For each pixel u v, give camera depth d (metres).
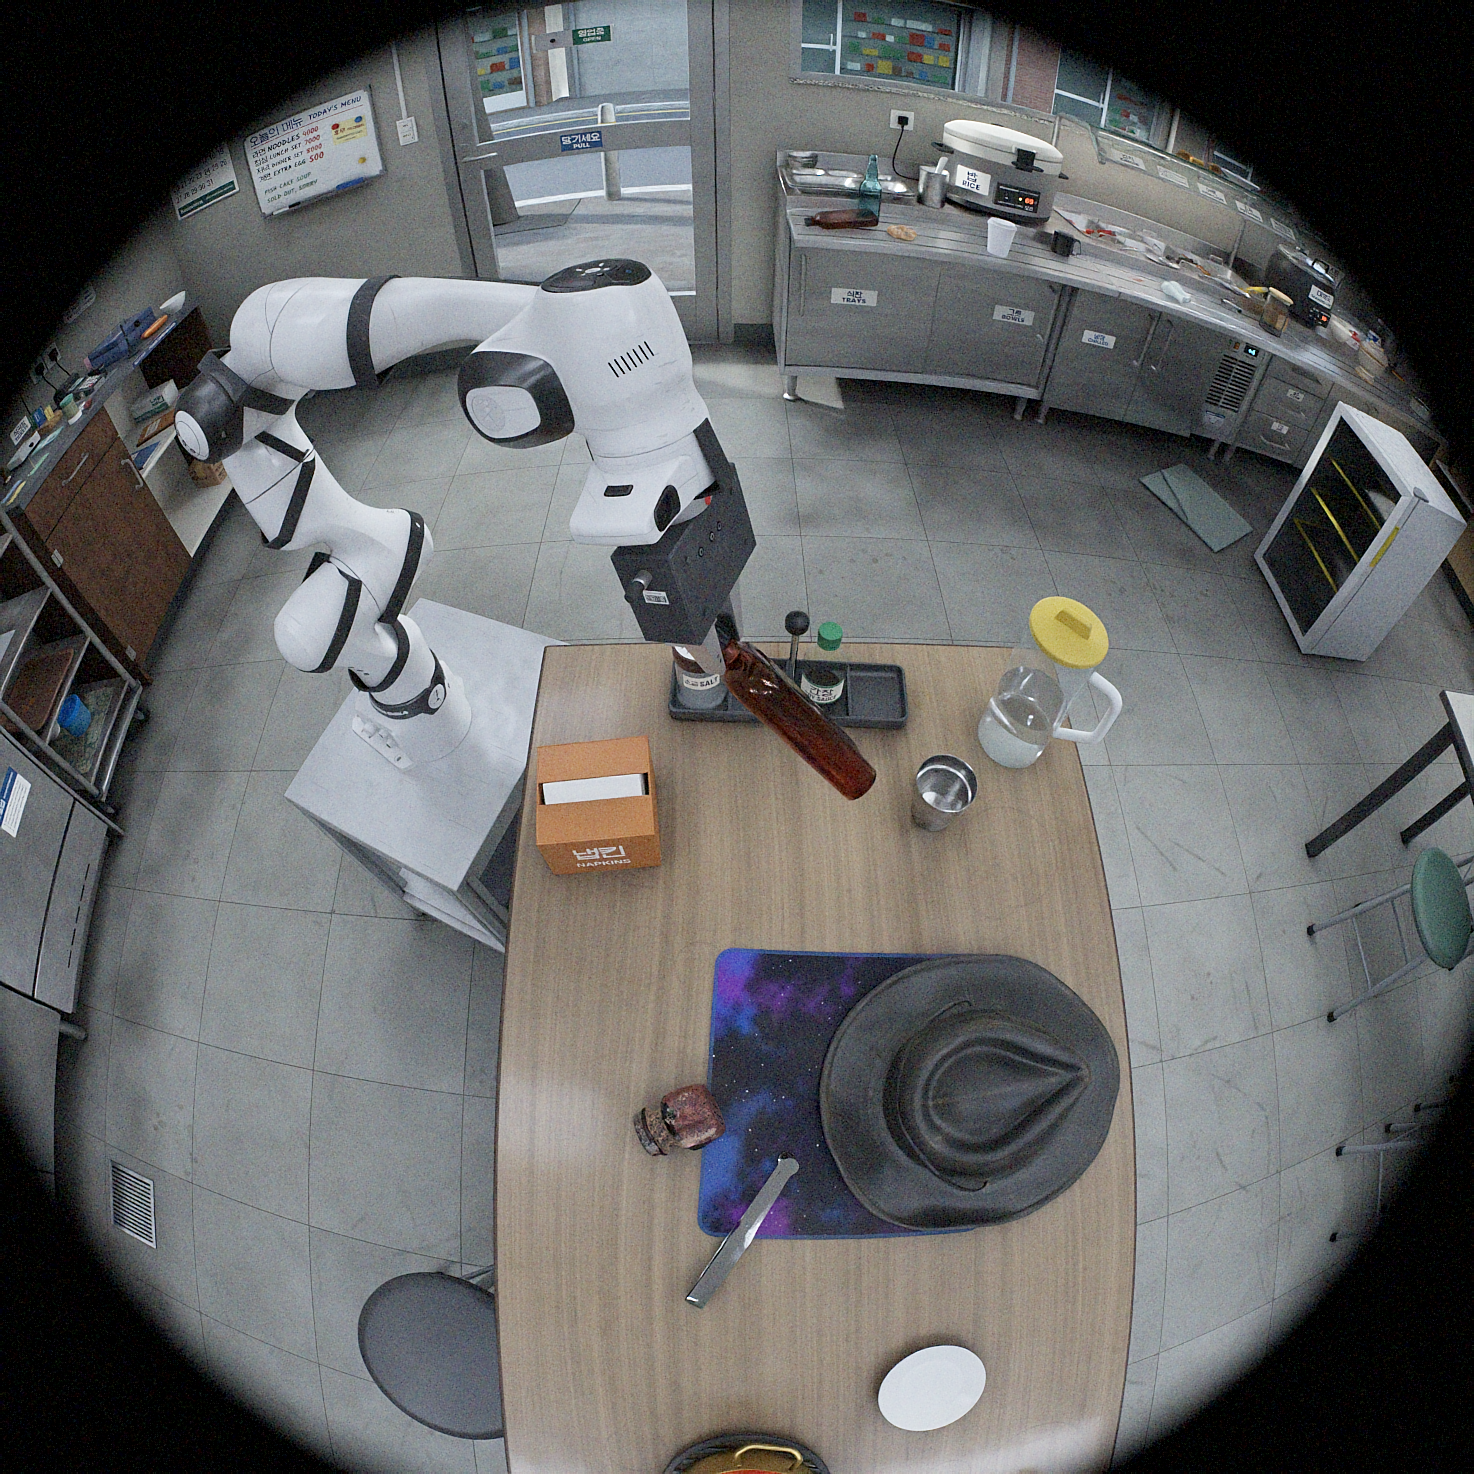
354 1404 0.976
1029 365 2.294
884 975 0.788
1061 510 2.267
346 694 1.911
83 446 1.371
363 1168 1.302
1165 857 1.647
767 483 2.291
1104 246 1.738
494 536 2.195
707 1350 0.581
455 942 1.573
